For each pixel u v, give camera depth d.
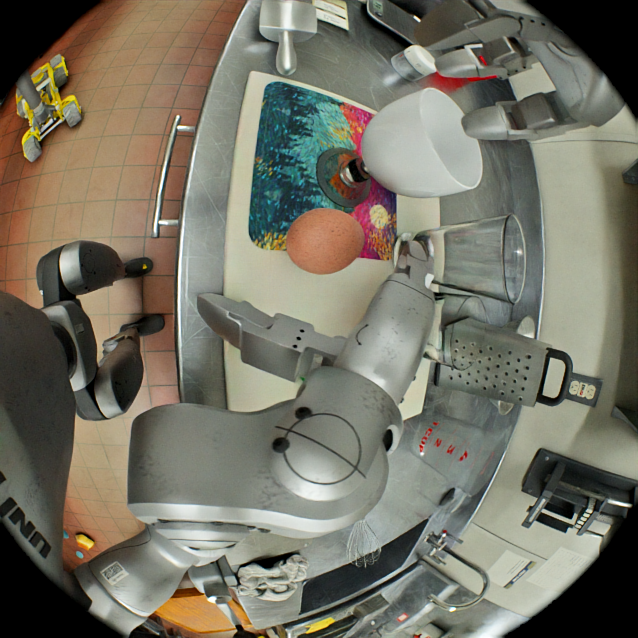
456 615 0.414
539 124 0.088
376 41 0.281
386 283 0.153
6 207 0.491
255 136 0.222
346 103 0.261
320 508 0.071
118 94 0.678
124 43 0.552
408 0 0.280
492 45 0.076
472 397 0.521
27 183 0.542
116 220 0.840
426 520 0.591
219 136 0.216
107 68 0.576
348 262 0.231
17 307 0.127
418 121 0.131
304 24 0.205
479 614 0.325
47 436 0.117
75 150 0.655
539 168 0.458
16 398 0.088
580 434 0.360
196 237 0.225
